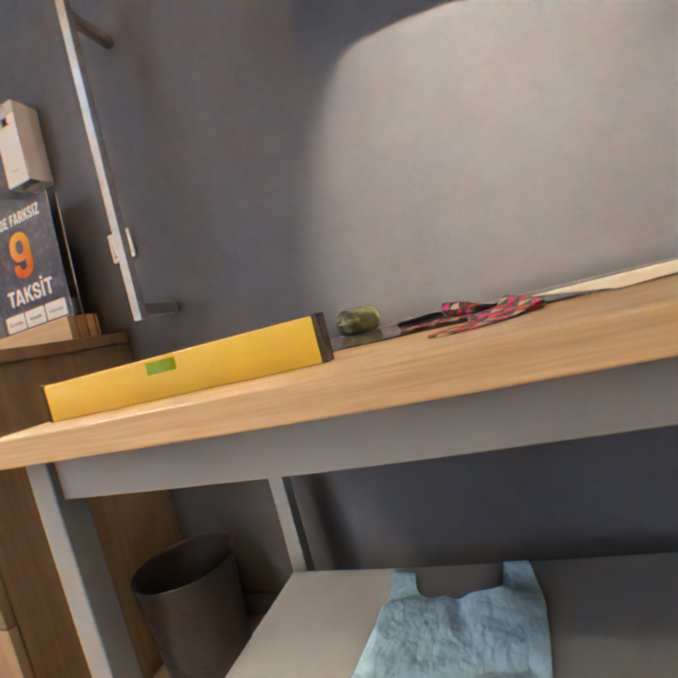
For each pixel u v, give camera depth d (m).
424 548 1.011
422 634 0.713
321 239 0.994
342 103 0.938
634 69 0.758
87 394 0.516
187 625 0.889
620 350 0.263
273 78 0.980
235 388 0.397
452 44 0.851
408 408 0.353
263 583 1.177
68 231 1.240
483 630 0.677
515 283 0.874
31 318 1.168
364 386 0.321
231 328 1.101
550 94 0.807
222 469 0.421
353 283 0.984
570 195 0.820
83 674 0.880
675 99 0.744
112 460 0.469
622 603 0.670
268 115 0.996
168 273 1.143
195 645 0.896
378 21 0.890
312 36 0.939
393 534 1.032
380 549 1.048
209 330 1.124
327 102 0.948
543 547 0.922
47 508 0.501
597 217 0.810
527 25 0.803
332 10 0.917
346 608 0.836
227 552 1.084
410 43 0.876
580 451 0.874
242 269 1.070
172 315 1.156
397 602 0.788
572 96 0.796
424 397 0.307
